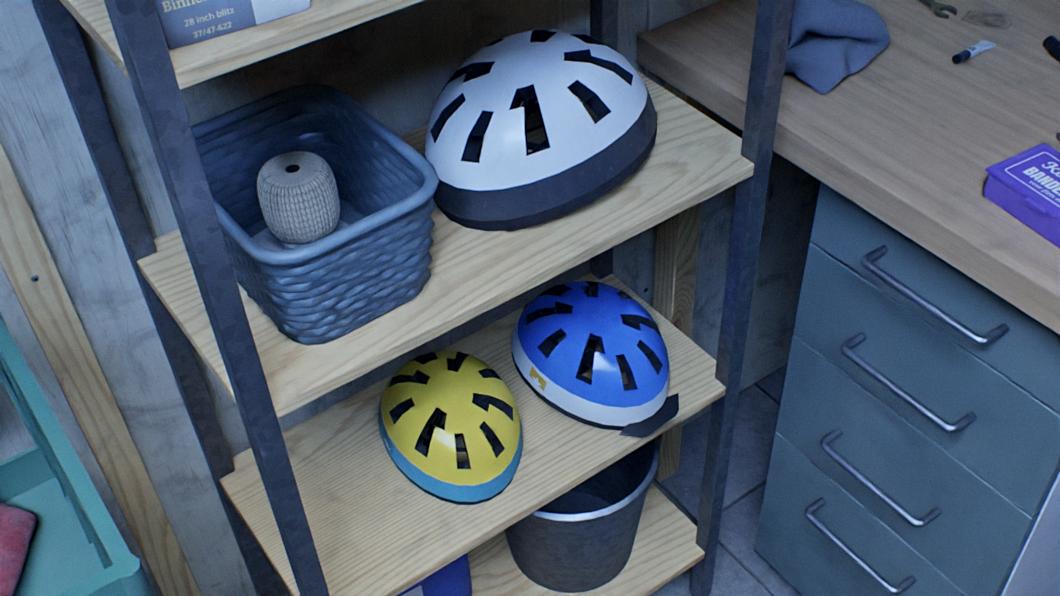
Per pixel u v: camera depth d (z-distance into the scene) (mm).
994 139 1221
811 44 1311
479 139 1103
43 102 1003
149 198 1124
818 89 1290
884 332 1314
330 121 1122
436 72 1252
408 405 1330
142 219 1101
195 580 1474
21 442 1199
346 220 1147
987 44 1354
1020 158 1138
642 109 1144
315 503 1342
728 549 1884
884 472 1432
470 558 1723
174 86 744
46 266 1080
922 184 1168
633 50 1423
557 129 1077
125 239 1106
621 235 1134
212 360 1019
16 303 1101
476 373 1340
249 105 1087
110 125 1025
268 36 769
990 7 1425
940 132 1234
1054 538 1362
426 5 1193
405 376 1353
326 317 1002
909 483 1399
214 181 1101
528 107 1083
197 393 1273
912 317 1263
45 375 1169
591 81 1098
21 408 997
